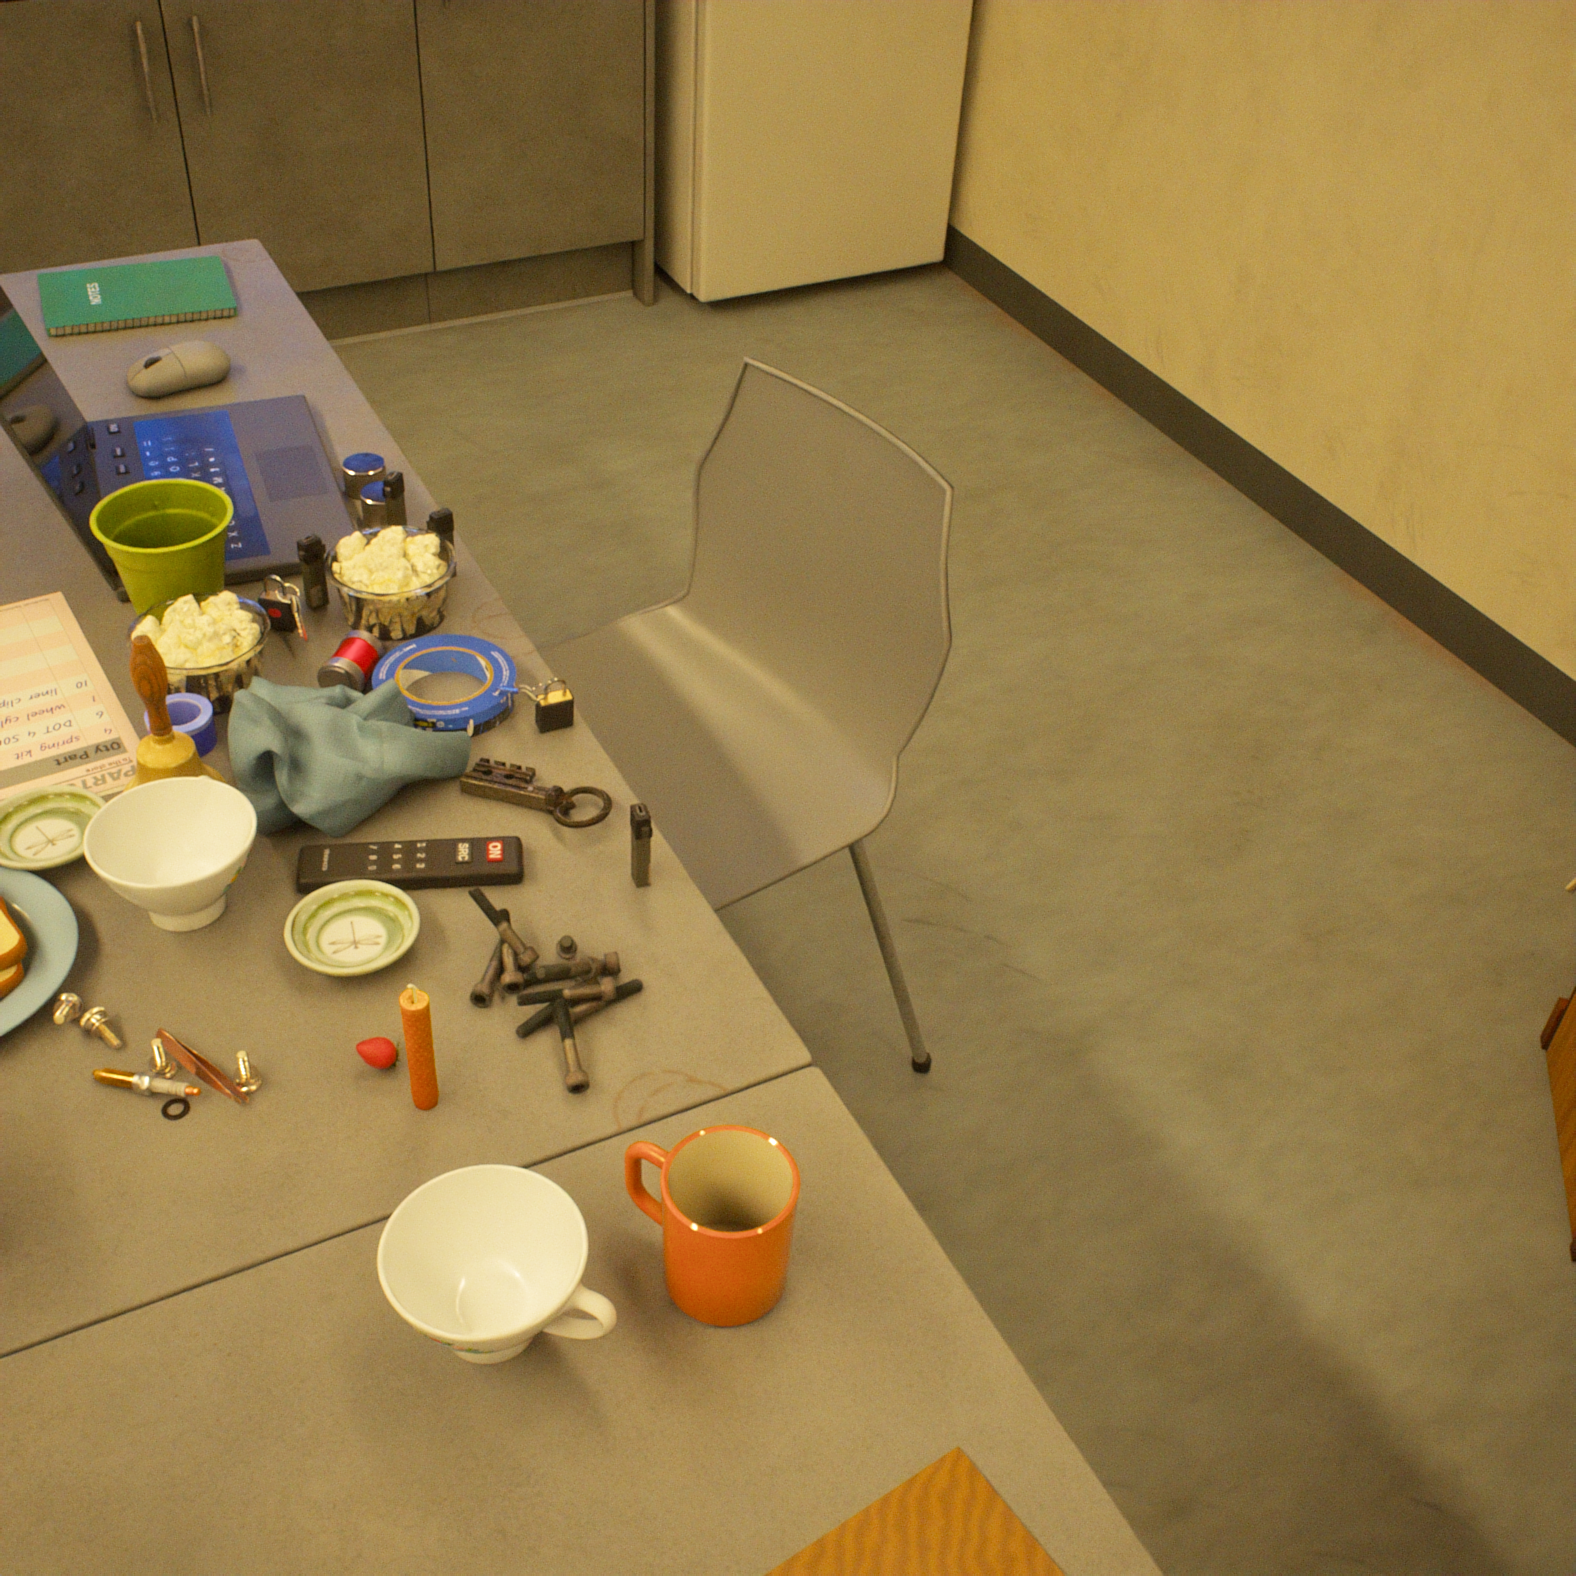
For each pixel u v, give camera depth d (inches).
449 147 134.01
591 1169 45.98
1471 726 110.73
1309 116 115.64
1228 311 127.47
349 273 136.28
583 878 54.32
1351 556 122.77
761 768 76.20
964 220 154.74
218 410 73.80
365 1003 49.97
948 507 67.79
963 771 104.81
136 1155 45.59
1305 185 117.55
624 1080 48.31
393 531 63.35
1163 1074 87.55
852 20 138.38
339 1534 38.26
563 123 137.04
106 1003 49.49
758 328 148.10
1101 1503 39.68
